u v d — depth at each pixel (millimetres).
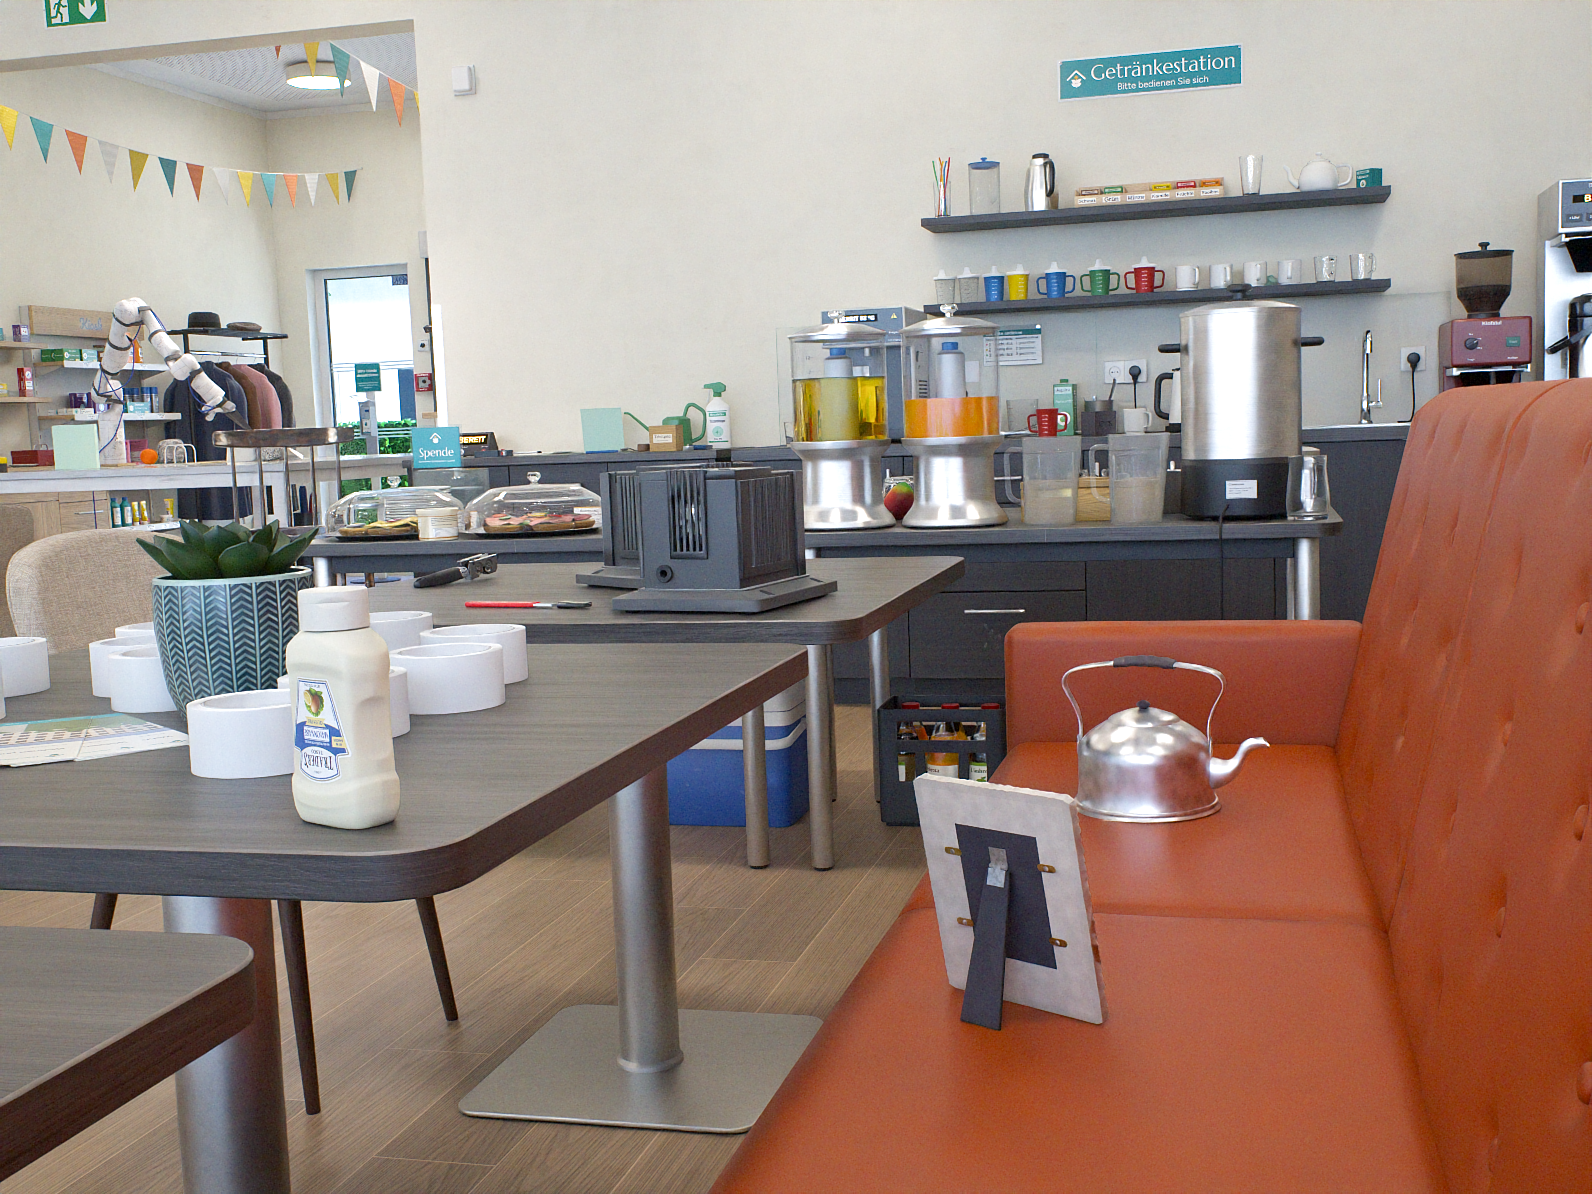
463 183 6670
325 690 1035
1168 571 5563
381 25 6739
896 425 6017
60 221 10008
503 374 6715
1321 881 1922
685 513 2163
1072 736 2819
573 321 6618
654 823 2572
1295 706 2724
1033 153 6112
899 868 3755
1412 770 1832
